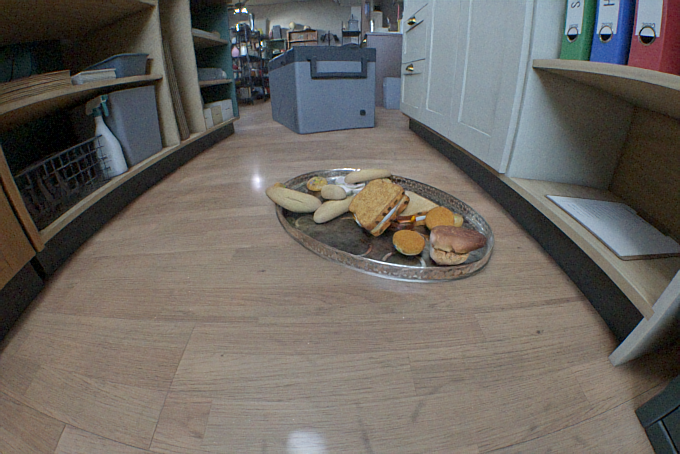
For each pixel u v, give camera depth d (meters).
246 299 0.394
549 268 0.453
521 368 0.293
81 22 0.435
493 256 0.483
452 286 0.418
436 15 0.754
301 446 0.230
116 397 0.243
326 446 0.232
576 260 0.409
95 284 0.409
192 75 0.981
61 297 0.372
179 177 0.904
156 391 0.261
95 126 0.604
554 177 0.550
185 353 0.310
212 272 0.445
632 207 0.478
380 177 0.722
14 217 0.281
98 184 0.606
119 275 0.434
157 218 0.627
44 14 0.263
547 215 0.430
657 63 0.170
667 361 0.256
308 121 1.362
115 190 0.659
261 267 0.457
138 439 0.210
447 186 0.764
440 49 0.788
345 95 1.358
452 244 0.410
